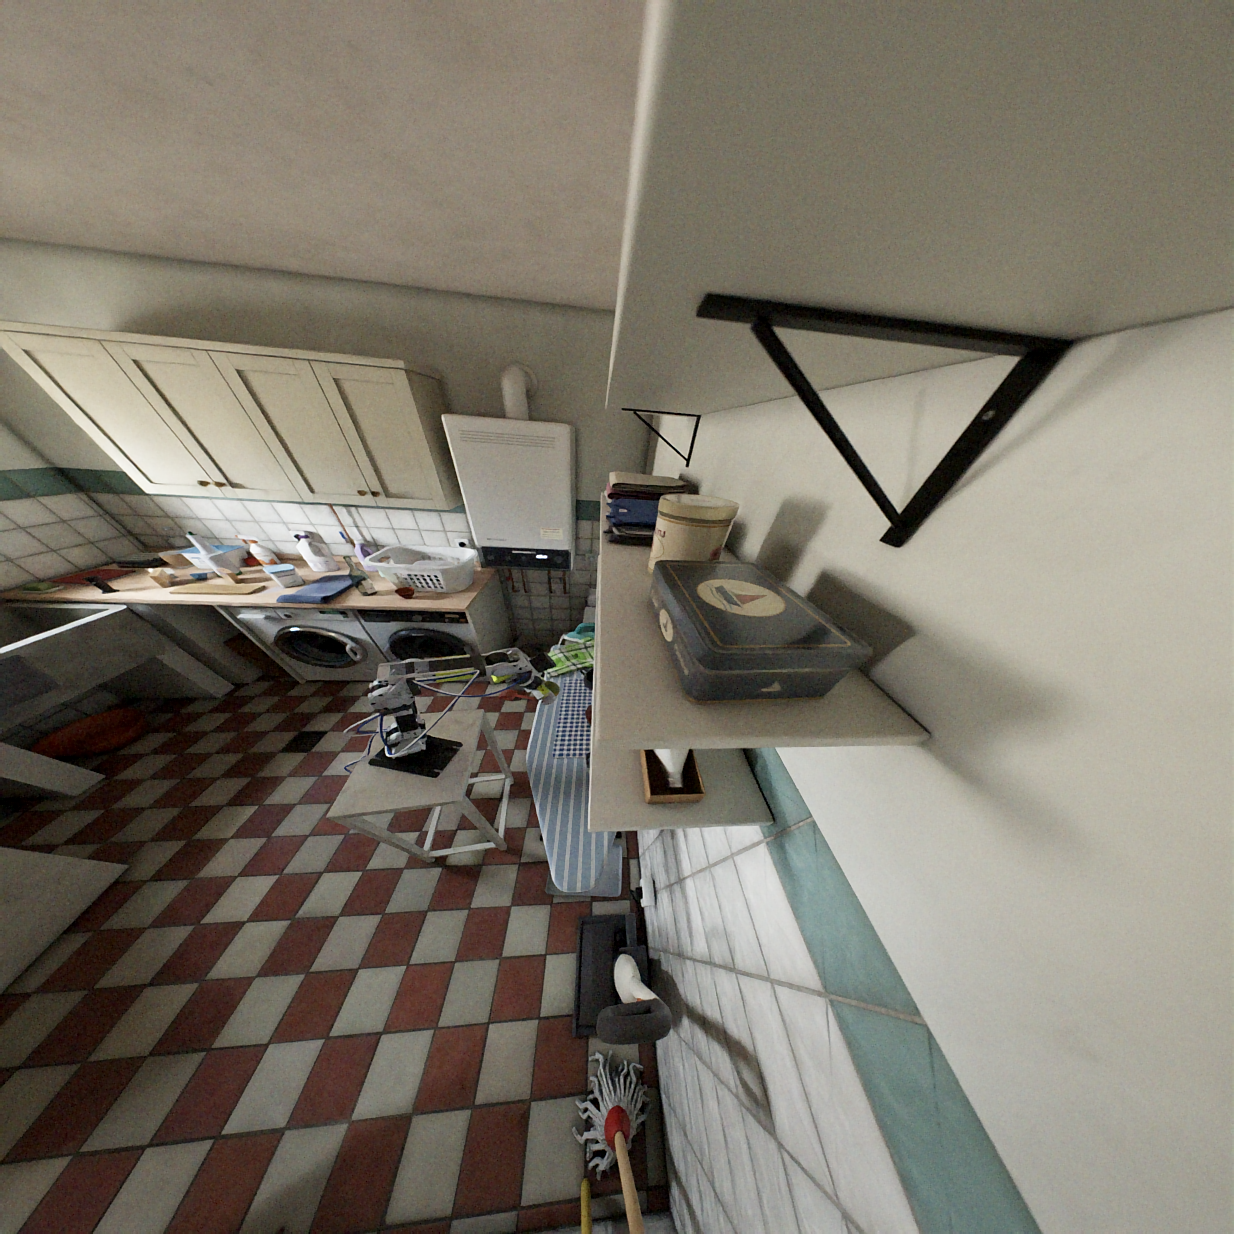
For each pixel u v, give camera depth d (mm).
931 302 139
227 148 627
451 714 1065
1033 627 178
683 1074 701
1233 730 121
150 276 1170
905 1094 235
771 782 422
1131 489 147
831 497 337
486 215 764
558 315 1298
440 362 1385
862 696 257
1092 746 155
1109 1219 144
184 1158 761
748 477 528
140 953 1036
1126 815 144
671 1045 796
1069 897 160
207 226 912
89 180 756
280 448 1344
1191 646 131
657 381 384
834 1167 293
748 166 79
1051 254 102
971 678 206
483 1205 739
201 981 996
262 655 1973
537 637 2615
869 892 271
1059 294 124
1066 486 168
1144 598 142
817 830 335
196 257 1115
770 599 272
